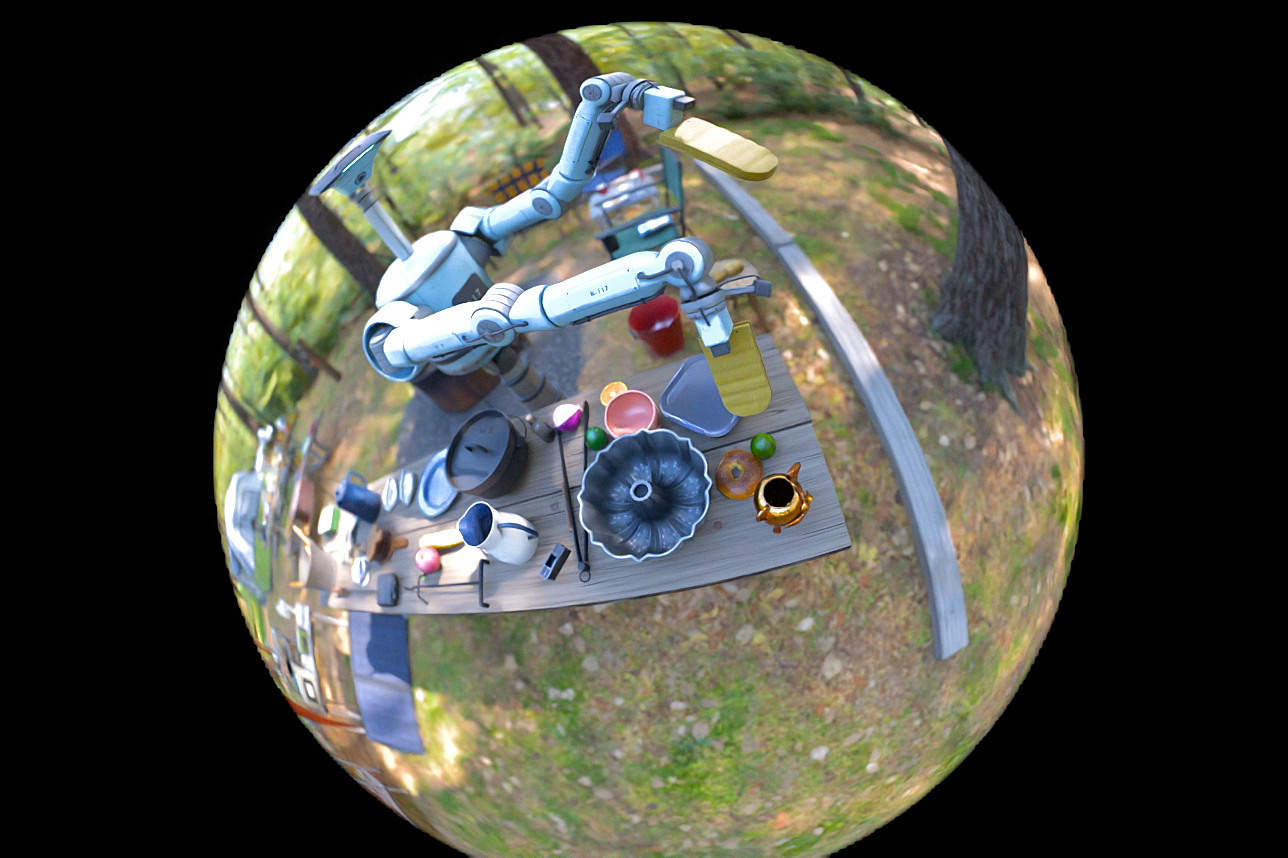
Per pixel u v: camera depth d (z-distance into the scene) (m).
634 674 1.317
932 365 1.398
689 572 0.673
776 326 1.812
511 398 2.282
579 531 0.791
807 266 1.821
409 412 2.780
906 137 2.523
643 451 0.770
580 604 0.718
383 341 0.677
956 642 0.834
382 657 1.601
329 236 2.791
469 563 0.859
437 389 2.179
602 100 0.334
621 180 3.328
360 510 1.035
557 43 1.376
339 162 0.254
